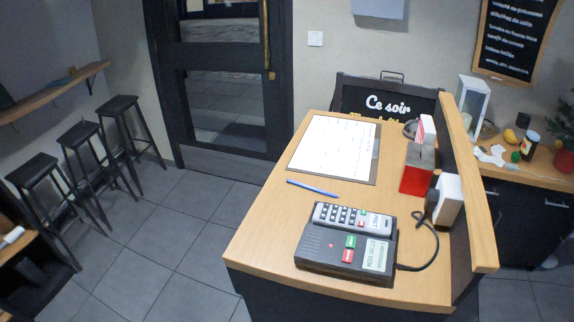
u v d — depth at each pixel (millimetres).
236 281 591
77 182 1877
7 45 1251
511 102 1303
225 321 1378
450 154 683
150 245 1768
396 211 634
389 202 658
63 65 1653
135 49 1869
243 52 1659
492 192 1189
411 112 1494
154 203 2100
